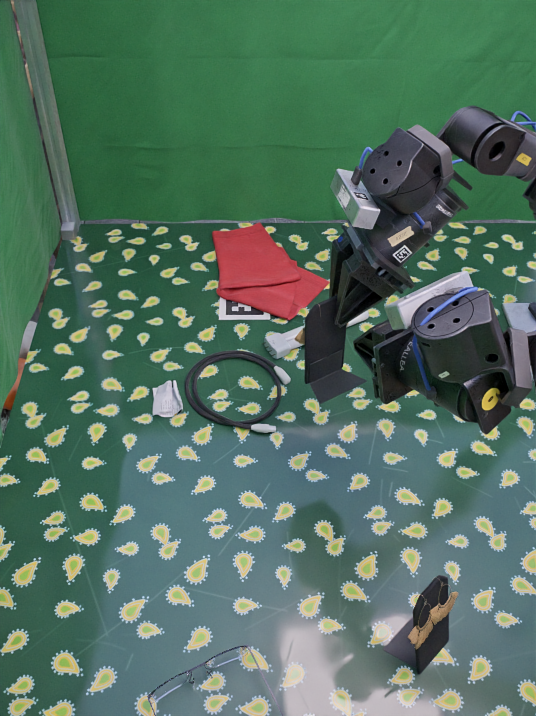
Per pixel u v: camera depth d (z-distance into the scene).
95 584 0.904
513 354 0.638
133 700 0.803
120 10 1.177
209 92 1.291
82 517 0.975
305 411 1.122
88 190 1.435
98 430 1.085
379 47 1.242
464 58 1.254
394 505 1.000
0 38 1.091
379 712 0.799
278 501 1.001
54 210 1.396
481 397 0.644
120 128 1.338
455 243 1.456
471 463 1.055
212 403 1.130
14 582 0.903
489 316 0.586
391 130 1.359
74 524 0.966
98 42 1.219
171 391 1.131
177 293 1.322
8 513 0.976
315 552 0.944
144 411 1.114
